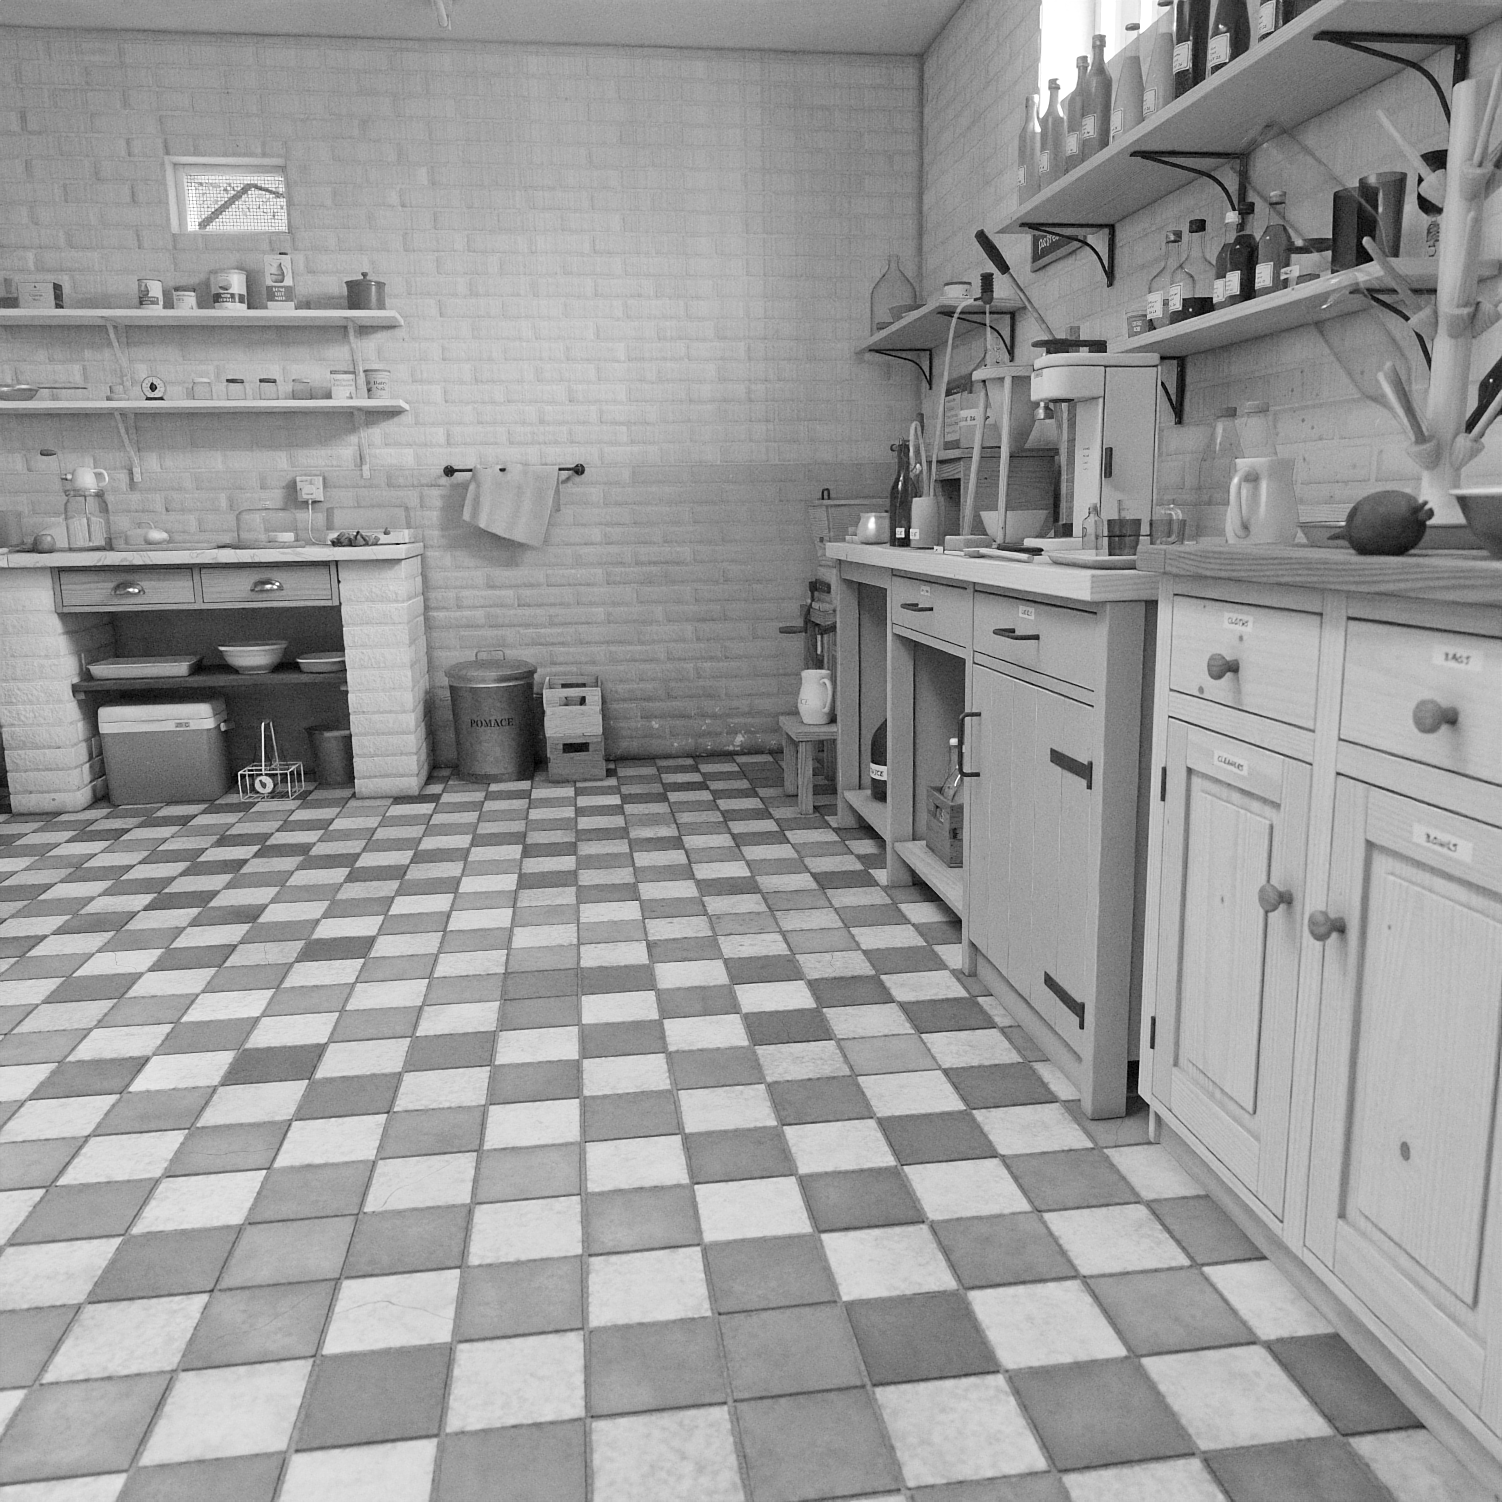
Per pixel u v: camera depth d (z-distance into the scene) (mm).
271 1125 2045
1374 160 2140
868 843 3702
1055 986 2134
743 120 4657
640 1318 1539
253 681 4316
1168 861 1801
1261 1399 1382
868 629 3783
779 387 4848
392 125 4496
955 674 3201
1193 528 2762
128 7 4137
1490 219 1882
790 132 4688
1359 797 1352
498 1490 1272
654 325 4745
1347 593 1359
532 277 4655
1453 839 1208
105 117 4365
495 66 4508
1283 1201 1539
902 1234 1708
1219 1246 1667
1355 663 1349
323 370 4609
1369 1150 1367
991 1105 2071
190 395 4561
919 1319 1529
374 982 2666
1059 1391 1400
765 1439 1335
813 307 4812
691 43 4543
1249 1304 1545
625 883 3351
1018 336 3841
